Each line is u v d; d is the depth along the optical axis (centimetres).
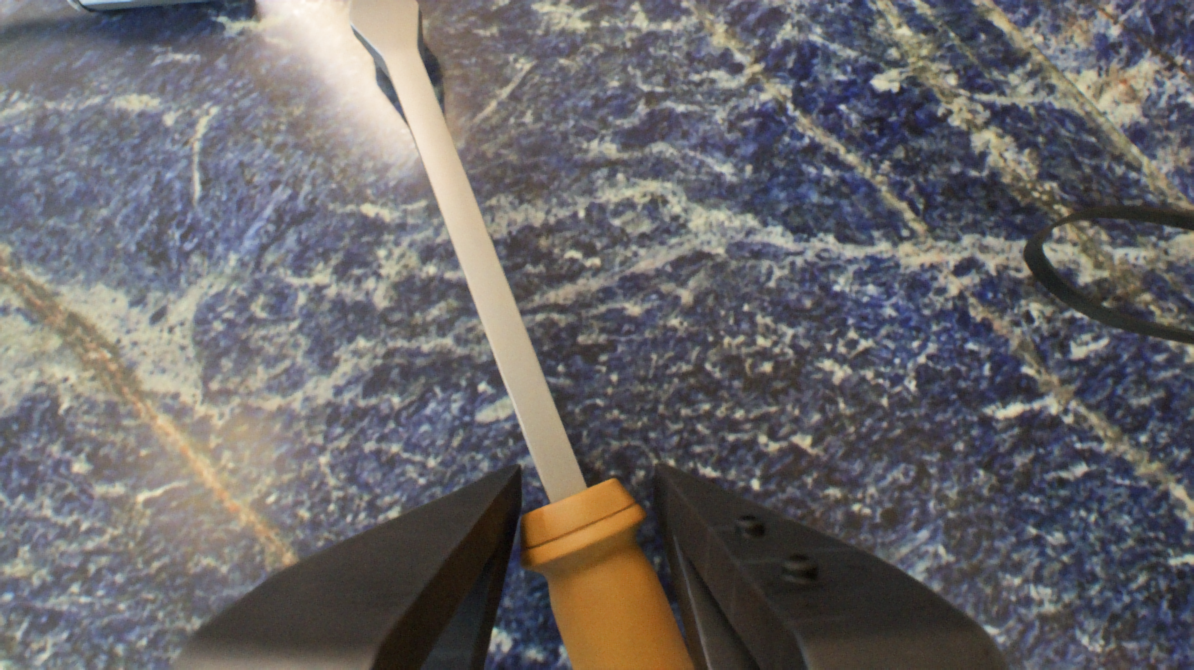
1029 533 15.1
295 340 15.5
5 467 14.6
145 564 14.2
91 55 17.1
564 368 15.6
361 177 16.6
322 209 16.3
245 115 16.9
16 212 16.0
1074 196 17.2
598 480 15.0
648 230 16.5
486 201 16.5
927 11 18.4
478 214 14.6
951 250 16.7
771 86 17.6
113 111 16.7
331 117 16.9
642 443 15.2
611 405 15.4
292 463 14.8
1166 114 17.9
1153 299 16.6
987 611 14.6
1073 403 15.8
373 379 15.4
